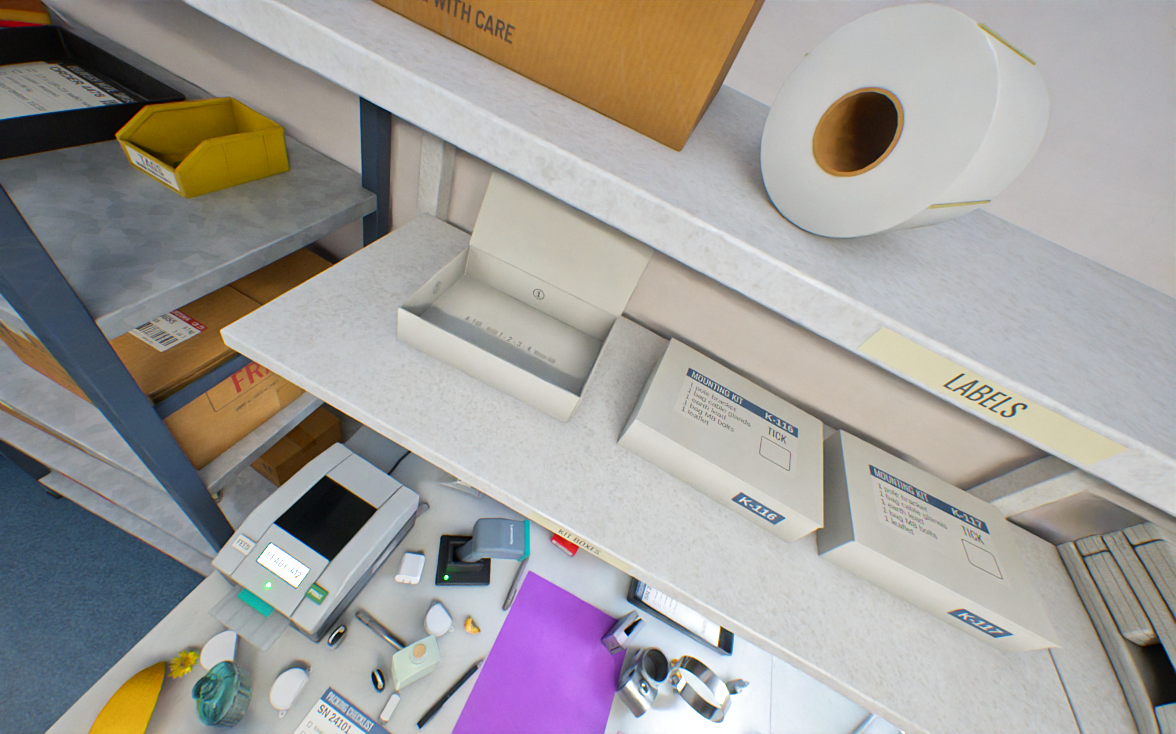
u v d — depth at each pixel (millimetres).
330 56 238
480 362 530
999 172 224
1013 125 201
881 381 710
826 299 218
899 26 199
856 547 506
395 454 1029
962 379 216
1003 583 526
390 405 493
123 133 612
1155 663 567
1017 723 480
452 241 728
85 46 727
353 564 709
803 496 517
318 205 712
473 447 492
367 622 792
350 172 801
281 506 731
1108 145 463
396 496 809
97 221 557
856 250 263
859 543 497
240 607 694
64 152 615
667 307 776
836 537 527
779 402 621
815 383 758
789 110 242
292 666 733
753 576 495
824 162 235
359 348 531
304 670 734
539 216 604
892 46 202
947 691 478
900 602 535
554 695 816
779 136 250
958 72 187
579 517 476
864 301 217
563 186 233
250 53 778
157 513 1071
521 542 829
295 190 719
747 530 534
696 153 289
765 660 984
